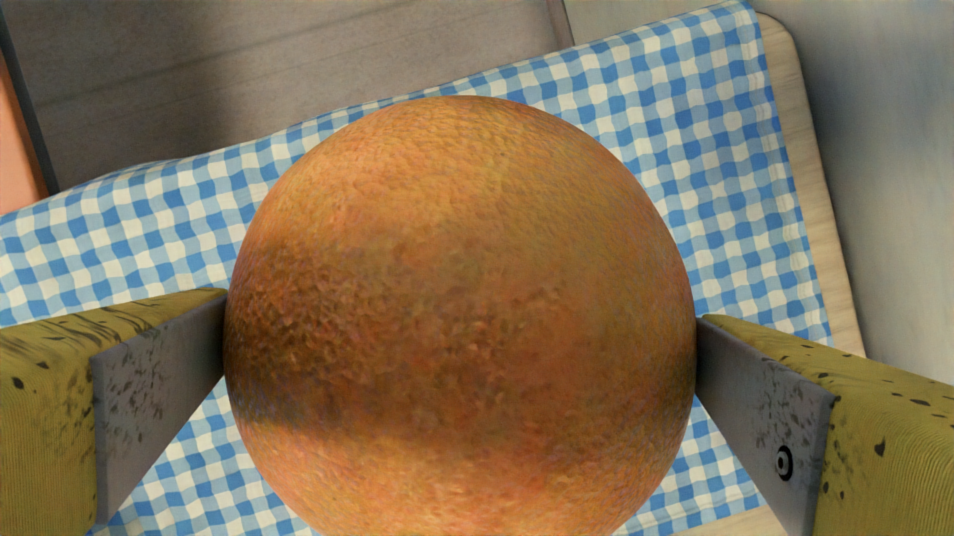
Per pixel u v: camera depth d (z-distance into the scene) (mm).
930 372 462
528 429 84
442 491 86
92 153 1142
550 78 449
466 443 84
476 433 84
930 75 385
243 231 447
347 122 446
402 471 86
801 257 476
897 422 63
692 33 453
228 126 1153
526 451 85
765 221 471
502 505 87
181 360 91
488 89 448
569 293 86
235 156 443
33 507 62
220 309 105
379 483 88
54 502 65
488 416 84
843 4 439
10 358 65
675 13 688
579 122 455
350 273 85
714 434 486
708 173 465
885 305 489
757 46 457
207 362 101
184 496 463
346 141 97
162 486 462
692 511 491
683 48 452
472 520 89
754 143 465
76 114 1134
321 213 90
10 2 1108
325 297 86
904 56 401
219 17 1133
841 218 511
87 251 441
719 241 470
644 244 95
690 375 99
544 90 449
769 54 460
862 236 492
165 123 1145
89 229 438
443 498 87
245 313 94
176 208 441
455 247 85
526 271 85
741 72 459
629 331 89
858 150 468
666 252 100
